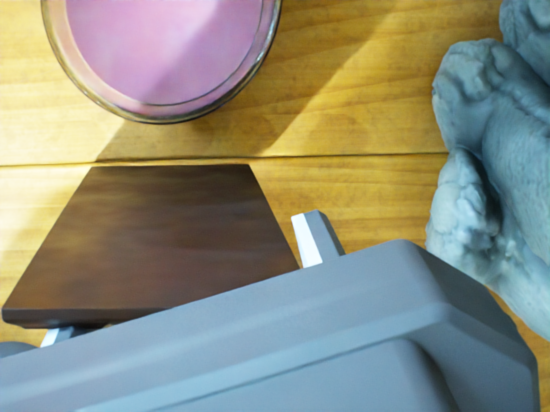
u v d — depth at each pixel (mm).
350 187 340
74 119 319
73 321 160
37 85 314
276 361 108
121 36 263
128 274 183
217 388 107
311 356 107
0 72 311
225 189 280
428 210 347
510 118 290
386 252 125
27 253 329
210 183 290
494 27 333
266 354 108
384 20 327
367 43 328
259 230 224
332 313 113
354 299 115
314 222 181
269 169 334
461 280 126
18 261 329
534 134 272
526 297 301
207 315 123
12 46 310
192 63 268
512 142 281
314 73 328
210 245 208
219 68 268
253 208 251
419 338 107
